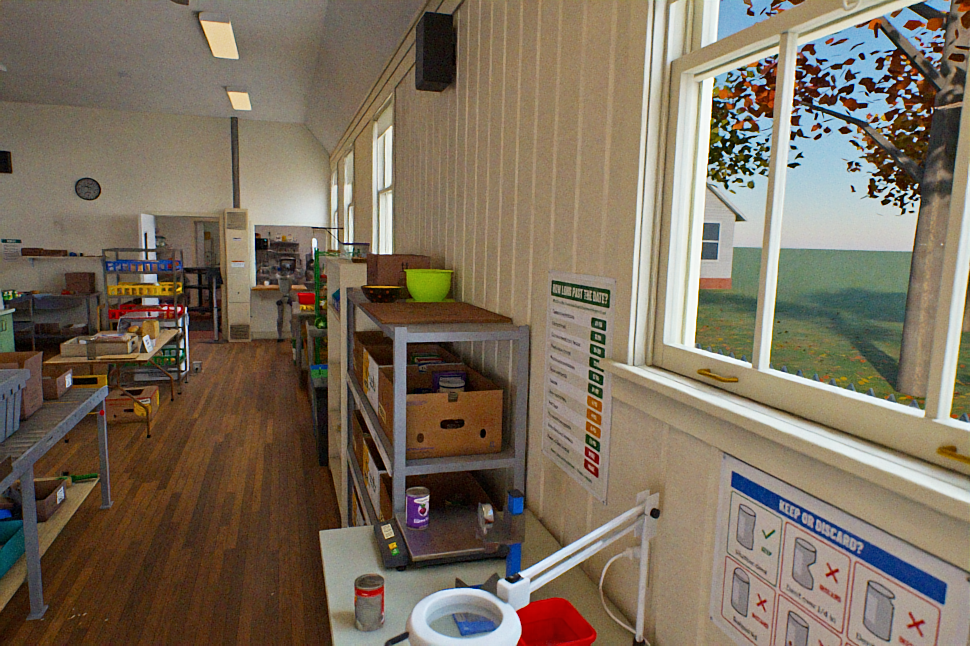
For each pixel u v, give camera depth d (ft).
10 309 24.569
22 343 33.154
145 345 18.621
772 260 4.065
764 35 4.027
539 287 7.259
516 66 7.837
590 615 5.411
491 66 8.834
